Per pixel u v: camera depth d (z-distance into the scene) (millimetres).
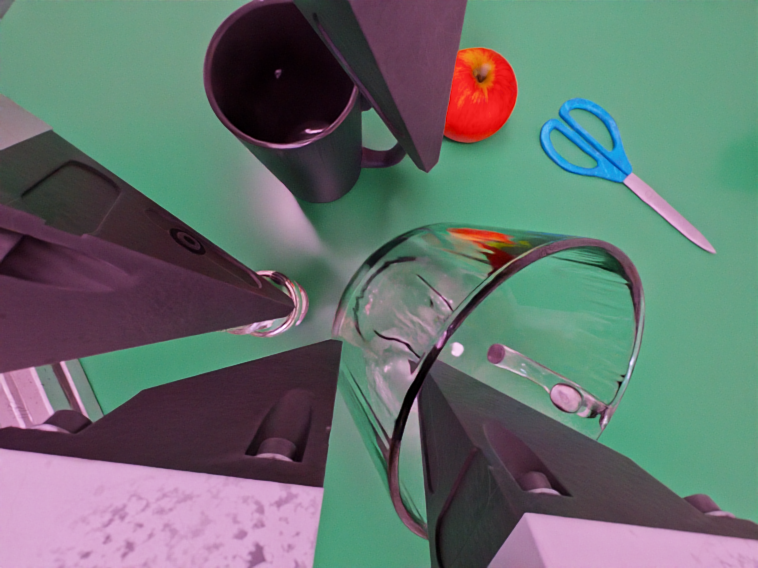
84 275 54
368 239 292
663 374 286
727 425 283
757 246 290
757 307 287
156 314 66
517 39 298
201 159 296
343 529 282
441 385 79
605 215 291
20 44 301
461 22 62
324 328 289
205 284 68
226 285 72
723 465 282
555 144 294
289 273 291
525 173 293
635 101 295
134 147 296
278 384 63
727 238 290
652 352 286
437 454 71
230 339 289
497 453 58
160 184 295
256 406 54
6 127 53
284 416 56
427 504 71
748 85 295
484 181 293
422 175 294
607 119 290
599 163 289
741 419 284
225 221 293
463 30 299
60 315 54
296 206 293
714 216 291
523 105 296
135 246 56
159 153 296
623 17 299
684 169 293
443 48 63
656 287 289
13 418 247
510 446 59
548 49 298
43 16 302
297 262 291
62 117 298
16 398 251
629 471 55
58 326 55
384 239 292
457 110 246
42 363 58
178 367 288
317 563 281
